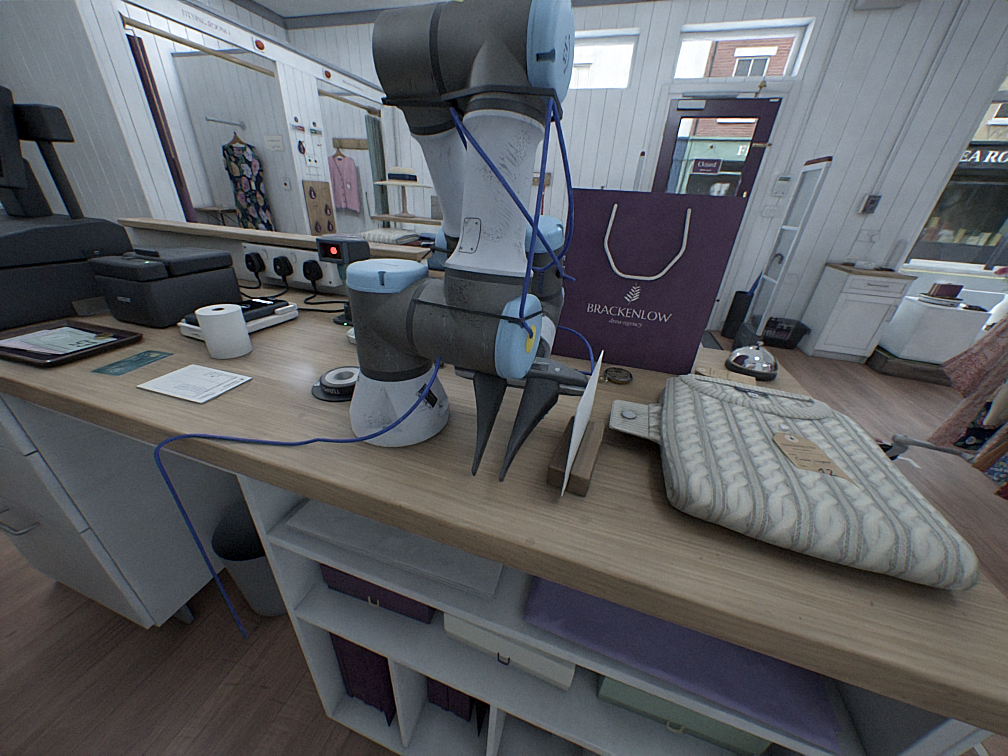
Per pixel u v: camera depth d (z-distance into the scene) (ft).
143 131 6.345
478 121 0.950
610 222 1.842
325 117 13.339
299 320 2.581
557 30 0.850
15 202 2.449
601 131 10.969
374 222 14.499
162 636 3.273
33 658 3.075
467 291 1.044
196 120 10.328
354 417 1.392
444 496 1.169
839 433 1.357
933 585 0.925
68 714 2.772
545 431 1.524
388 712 2.537
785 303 11.331
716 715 1.226
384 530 1.737
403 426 1.351
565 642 1.376
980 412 4.979
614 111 10.665
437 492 1.182
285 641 3.291
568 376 1.324
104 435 2.520
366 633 1.929
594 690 1.760
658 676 1.270
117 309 2.310
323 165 10.196
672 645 1.362
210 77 9.640
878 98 8.911
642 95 10.309
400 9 0.982
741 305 11.097
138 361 1.882
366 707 2.669
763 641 0.893
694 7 9.250
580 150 11.347
